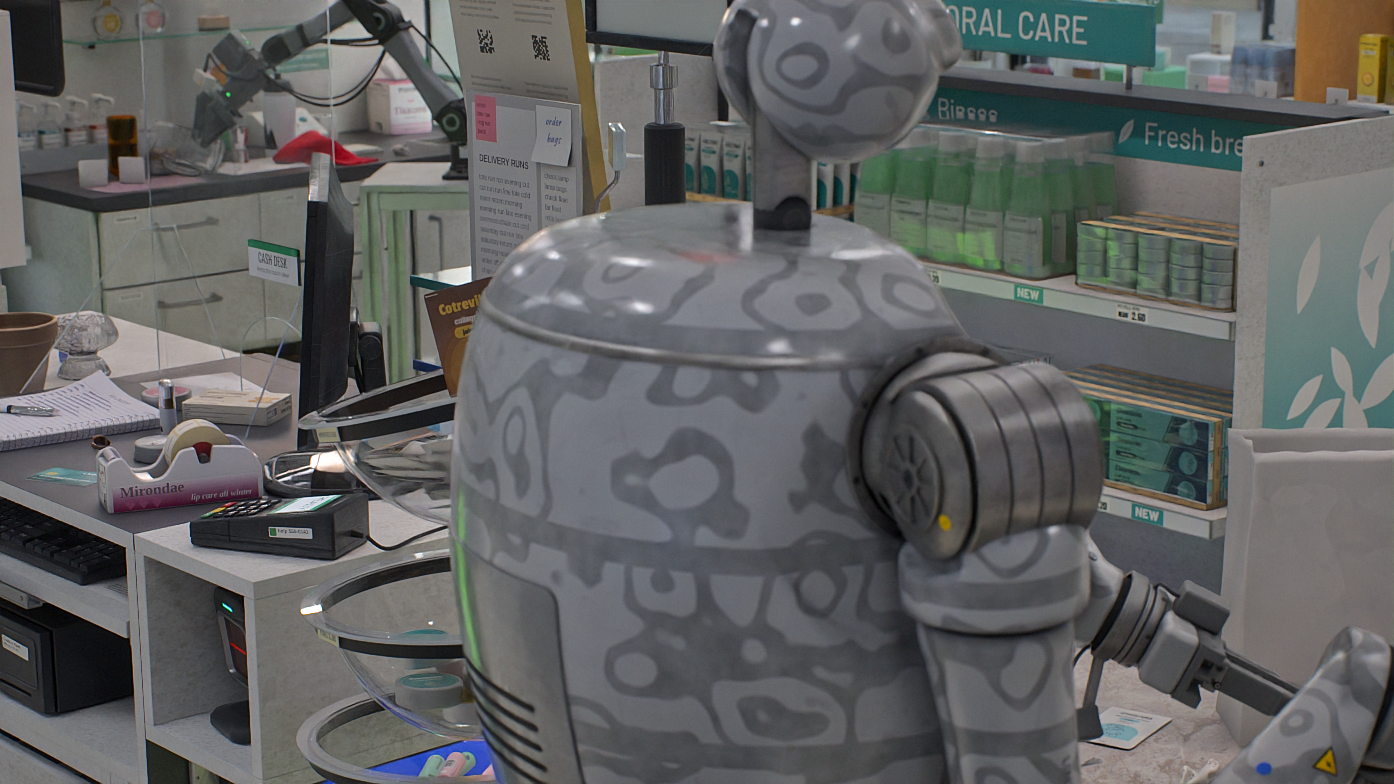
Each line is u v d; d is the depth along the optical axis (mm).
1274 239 3967
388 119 6463
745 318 1534
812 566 1541
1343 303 4108
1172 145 4379
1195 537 4473
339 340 2893
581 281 1593
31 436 3199
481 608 1655
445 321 2521
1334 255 4072
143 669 2866
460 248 6211
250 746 2807
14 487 3029
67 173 5911
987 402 1469
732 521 1525
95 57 6060
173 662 2872
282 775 2727
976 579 1474
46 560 3067
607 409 1548
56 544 3103
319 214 2810
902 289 1561
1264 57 6056
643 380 1539
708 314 1539
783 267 1569
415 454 2440
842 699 1555
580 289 1588
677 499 1530
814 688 1549
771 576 1529
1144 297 4161
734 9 1677
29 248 5726
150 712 2869
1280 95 6038
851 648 1551
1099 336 4562
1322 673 1703
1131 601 1964
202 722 2879
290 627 2704
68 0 5997
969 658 1497
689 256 1591
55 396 3400
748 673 1544
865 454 1530
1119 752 2182
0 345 3539
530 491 1589
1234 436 2207
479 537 1647
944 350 1548
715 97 5184
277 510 2760
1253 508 2147
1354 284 4119
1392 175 4137
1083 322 4584
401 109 6469
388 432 2302
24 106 5879
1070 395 1486
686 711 1559
